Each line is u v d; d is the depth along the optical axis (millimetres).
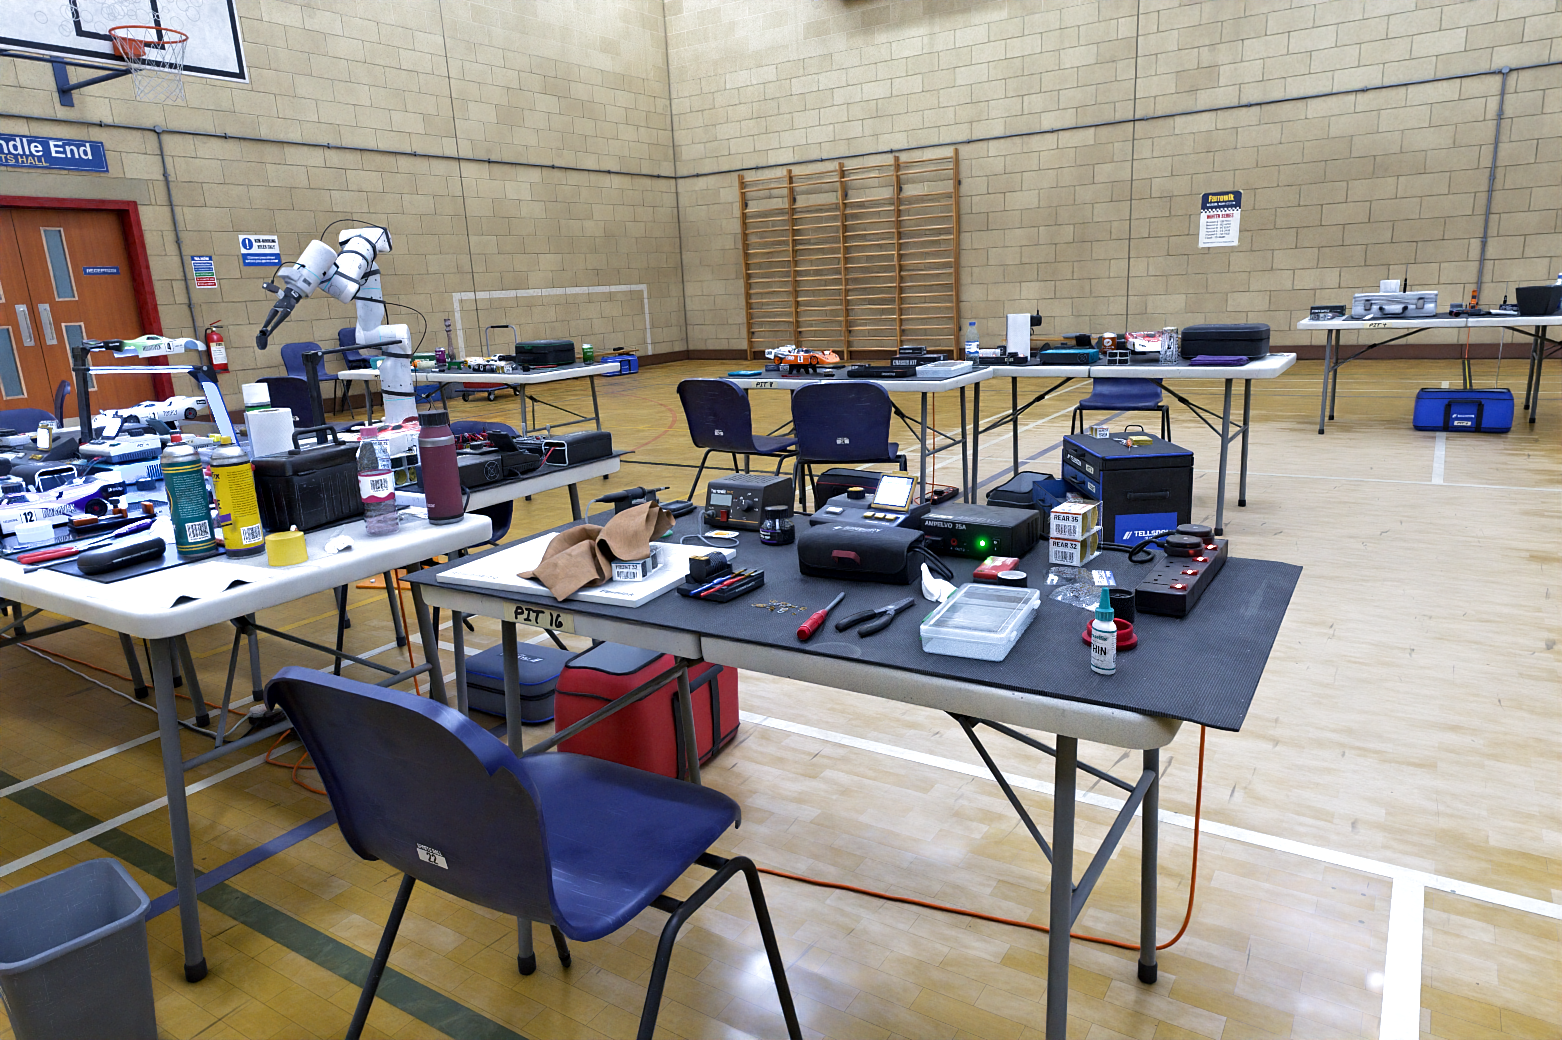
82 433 3418
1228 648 1201
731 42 14528
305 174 10589
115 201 9121
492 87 12510
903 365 4800
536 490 2561
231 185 9969
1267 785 2332
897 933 1872
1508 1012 1622
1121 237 12210
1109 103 11957
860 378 4520
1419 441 6319
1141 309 12267
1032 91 12403
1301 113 10942
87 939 1499
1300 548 4175
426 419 2018
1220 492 4388
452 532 2017
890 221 13681
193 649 3627
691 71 15001
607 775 1564
